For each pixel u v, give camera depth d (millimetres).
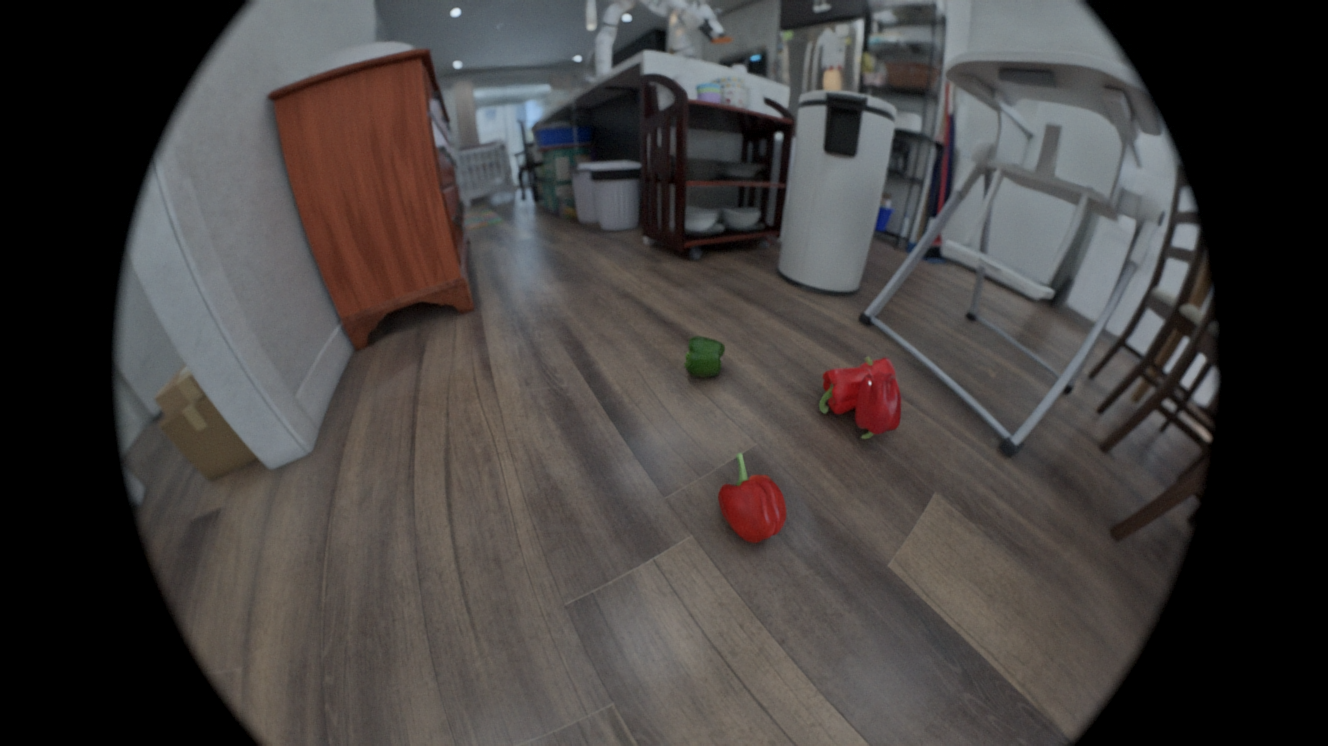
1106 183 288
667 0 1049
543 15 2717
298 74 377
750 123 1175
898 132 1454
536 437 530
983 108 1345
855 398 527
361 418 535
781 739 186
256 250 343
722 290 1052
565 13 2767
